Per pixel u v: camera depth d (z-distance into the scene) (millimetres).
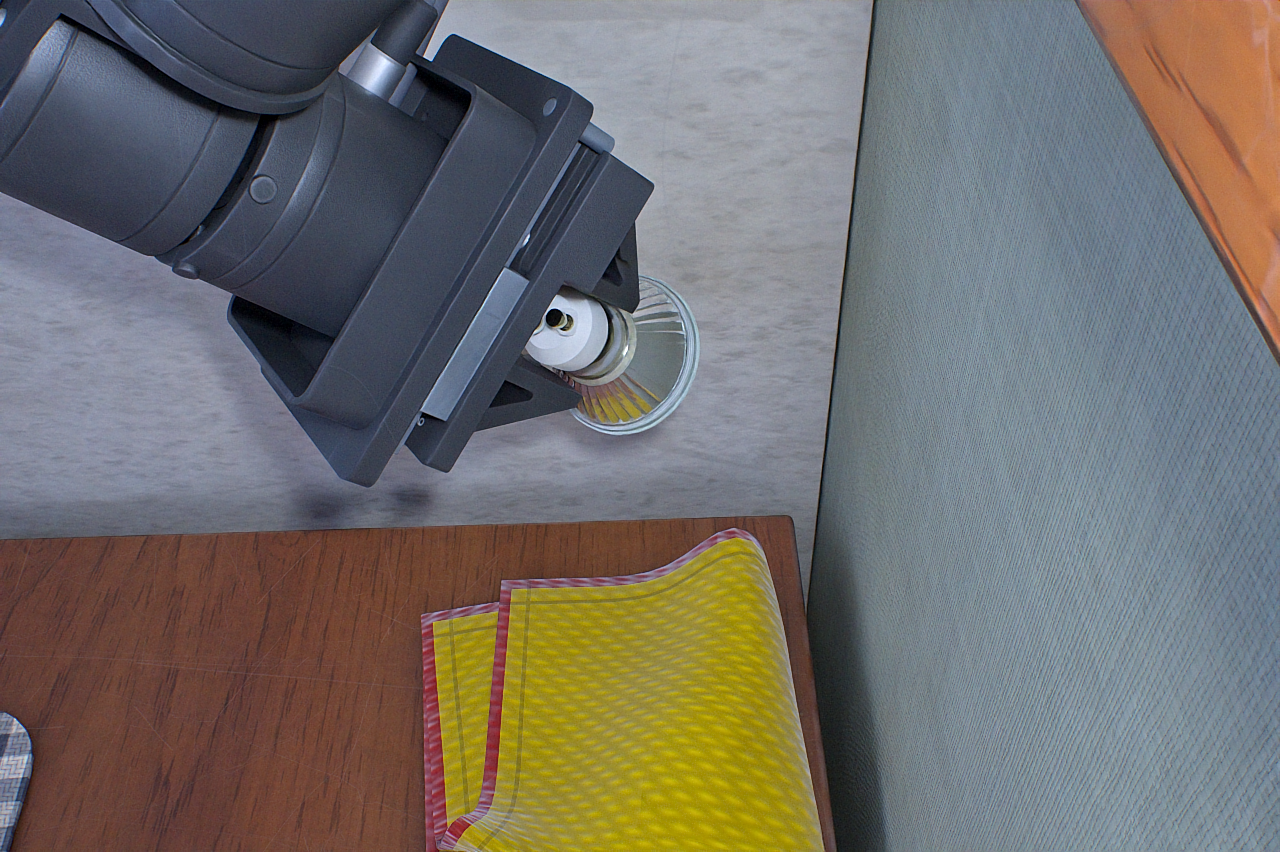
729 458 473
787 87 358
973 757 260
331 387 276
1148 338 160
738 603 394
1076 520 191
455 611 425
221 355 432
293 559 454
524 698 395
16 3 215
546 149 275
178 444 465
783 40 347
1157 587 160
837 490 448
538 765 377
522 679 401
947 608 280
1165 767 159
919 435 304
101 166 234
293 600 440
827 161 376
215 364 435
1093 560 184
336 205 261
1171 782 158
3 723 406
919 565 309
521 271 294
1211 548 144
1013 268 220
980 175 239
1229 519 139
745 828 348
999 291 229
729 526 457
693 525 458
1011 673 229
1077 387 188
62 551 461
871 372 369
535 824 354
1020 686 224
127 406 450
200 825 381
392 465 474
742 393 448
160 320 420
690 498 490
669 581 419
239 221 252
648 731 367
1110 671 178
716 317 421
